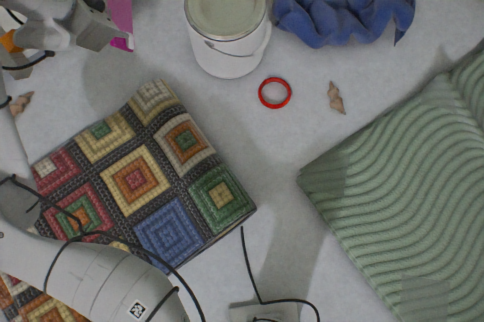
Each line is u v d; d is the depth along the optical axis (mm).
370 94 961
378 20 923
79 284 535
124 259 560
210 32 818
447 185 887
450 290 837
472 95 923
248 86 969
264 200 905
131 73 977
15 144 586
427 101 921
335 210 875
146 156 906
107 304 530
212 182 858
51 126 948
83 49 994
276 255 879
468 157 897
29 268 546
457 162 898
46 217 878
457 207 877
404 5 901
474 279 844
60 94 967
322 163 900
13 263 550
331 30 934
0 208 568
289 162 925
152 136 904
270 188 911
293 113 953
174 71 977
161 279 560
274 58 986
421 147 904
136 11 1015
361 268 854
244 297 860
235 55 872
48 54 650
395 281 841
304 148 932
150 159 904
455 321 823
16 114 945
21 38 638
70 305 551
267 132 943
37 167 900
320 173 895
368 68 976
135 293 533
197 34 830
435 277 843
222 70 931
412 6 968
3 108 552
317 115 951
